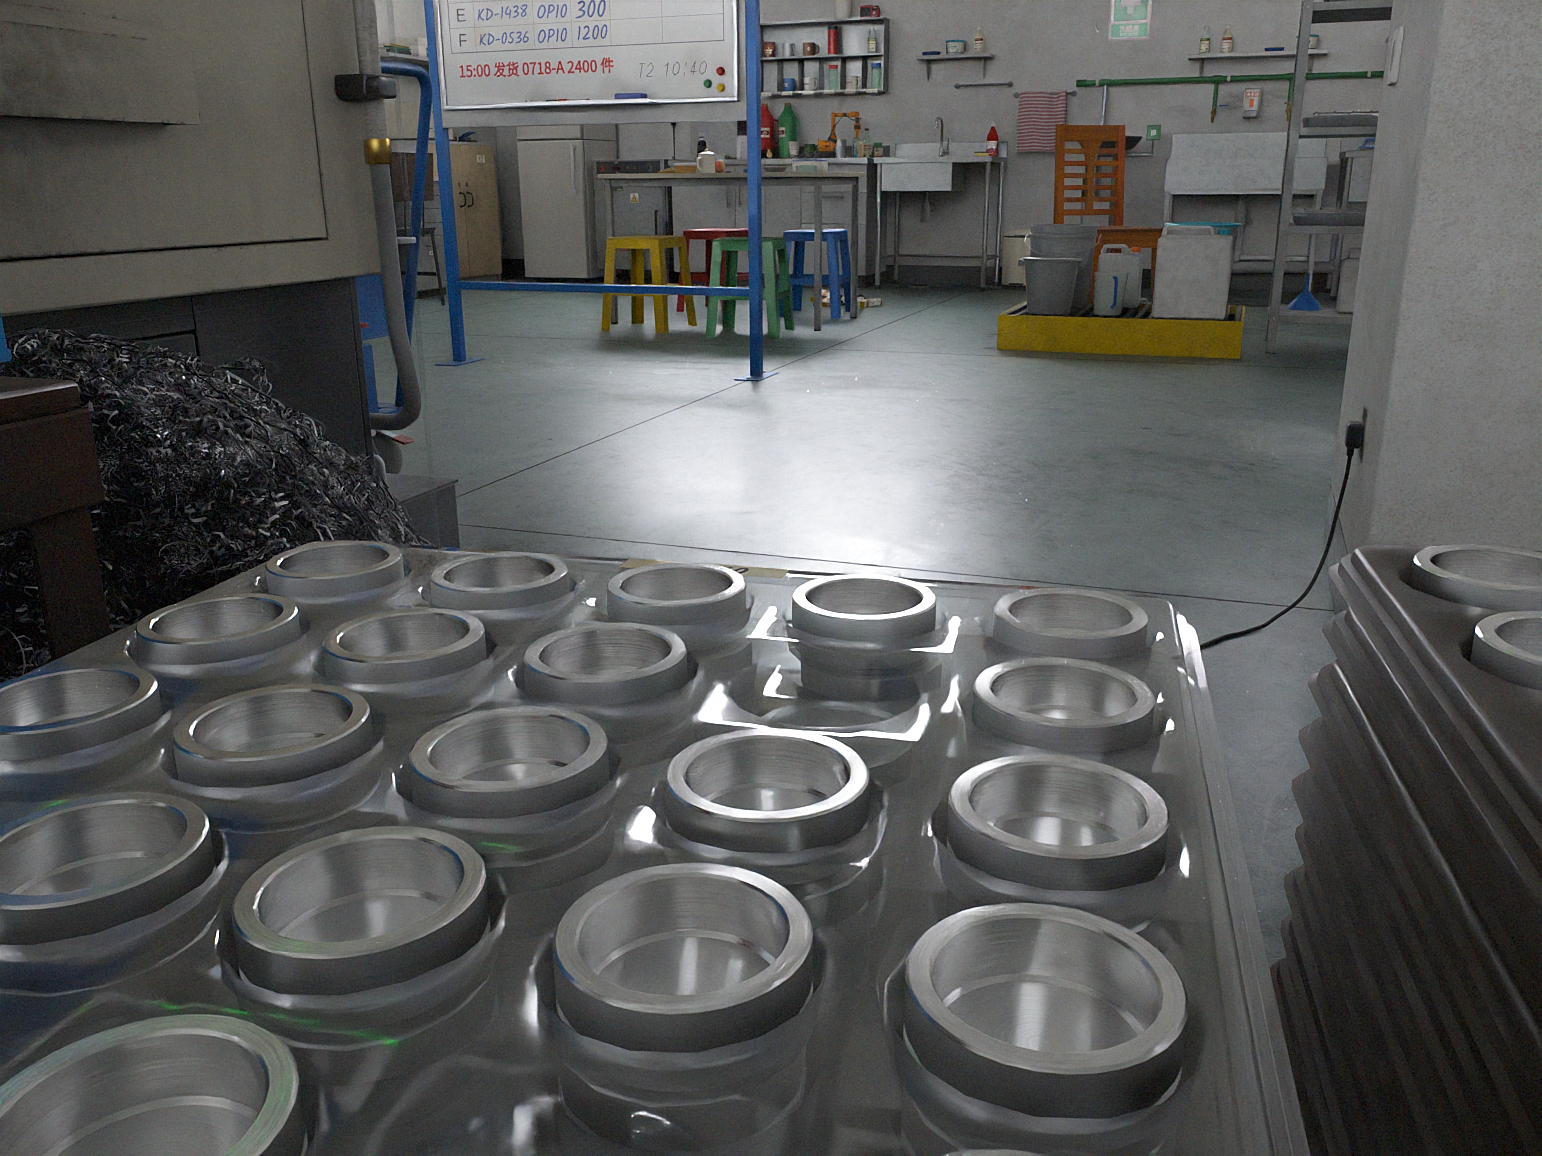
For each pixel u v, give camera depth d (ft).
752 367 15.568
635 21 14.807
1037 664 0.978
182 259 3.669
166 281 3.623
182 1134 0.552
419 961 0.634
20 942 0.664
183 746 0.844
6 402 1.584
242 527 2.609
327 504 2.912
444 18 15.639
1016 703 0.982
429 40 15.843
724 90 14.669
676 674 0.989
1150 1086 0.547
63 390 1.661
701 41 14.601
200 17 3.646
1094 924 0.635
